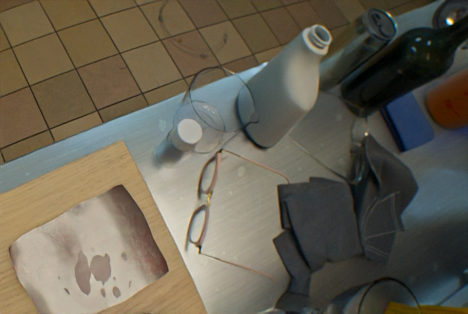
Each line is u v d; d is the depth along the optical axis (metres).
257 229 0.487
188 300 0.450
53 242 0.470
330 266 0.469
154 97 1.485
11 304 0.457
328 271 0.468
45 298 0.452
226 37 1.546
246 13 1.578
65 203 0.482
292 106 0.403
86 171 0.491
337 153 0.507
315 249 0.452
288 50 0.379
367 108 0.486
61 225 0.474
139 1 1.596
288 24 1.565
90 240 0.469
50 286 0.457
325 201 0.463
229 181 0.504
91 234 0.471
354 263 0.467
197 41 1.542
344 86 0.516
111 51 1.537
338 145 0.510
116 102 1.485
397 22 0.566
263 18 1.572
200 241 0.448
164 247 0.466
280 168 0.505
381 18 0.384
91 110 1.480
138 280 0.455
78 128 1.465
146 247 0.461
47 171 0.515
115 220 0.472
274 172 0.504
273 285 0.469
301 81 0.380
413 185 0.455
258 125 0.477
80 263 0.463
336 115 0.522
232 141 0.517
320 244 0.451
